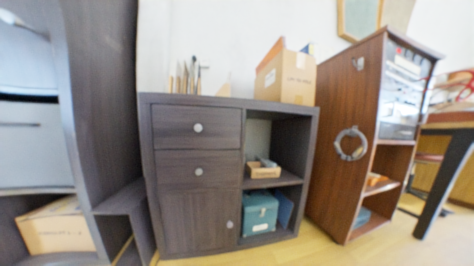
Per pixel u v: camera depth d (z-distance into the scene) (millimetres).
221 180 469
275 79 523
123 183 557
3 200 344
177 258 487
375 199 698
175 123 399
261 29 773
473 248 502
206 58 706
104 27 389
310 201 733
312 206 714
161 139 398
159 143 399
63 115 307
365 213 606
